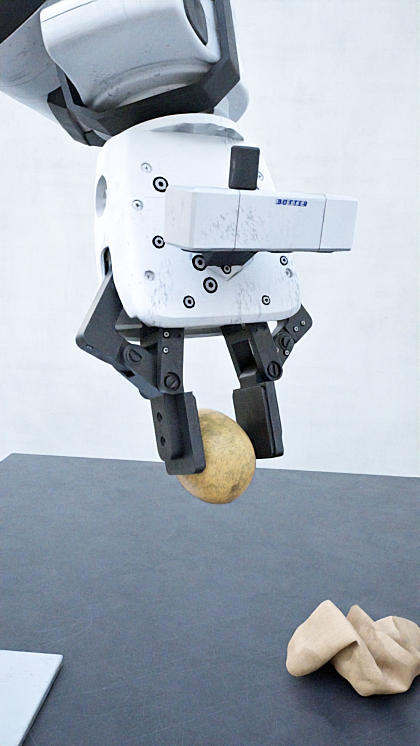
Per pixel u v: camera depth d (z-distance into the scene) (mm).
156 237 314
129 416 2446
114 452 2472
